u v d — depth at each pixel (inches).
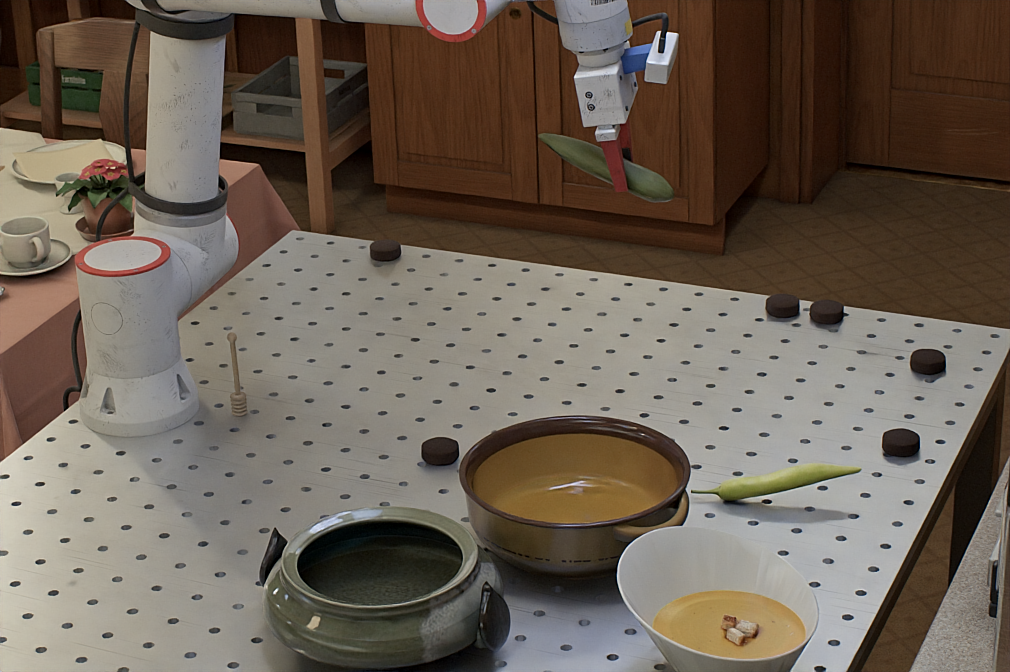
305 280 126.31
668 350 115.02
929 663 87.17
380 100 218.61
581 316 119.45
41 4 255.69
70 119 234.98
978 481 115.71
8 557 101.07
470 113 214.63
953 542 117.79
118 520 103.43
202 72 109.28
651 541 90.49
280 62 232.91
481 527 96.37
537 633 92.34
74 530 102.87
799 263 207.81
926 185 222.53
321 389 113.98
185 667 92.02
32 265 143.73
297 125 223.27
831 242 211.59
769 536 97.74
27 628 95.56
